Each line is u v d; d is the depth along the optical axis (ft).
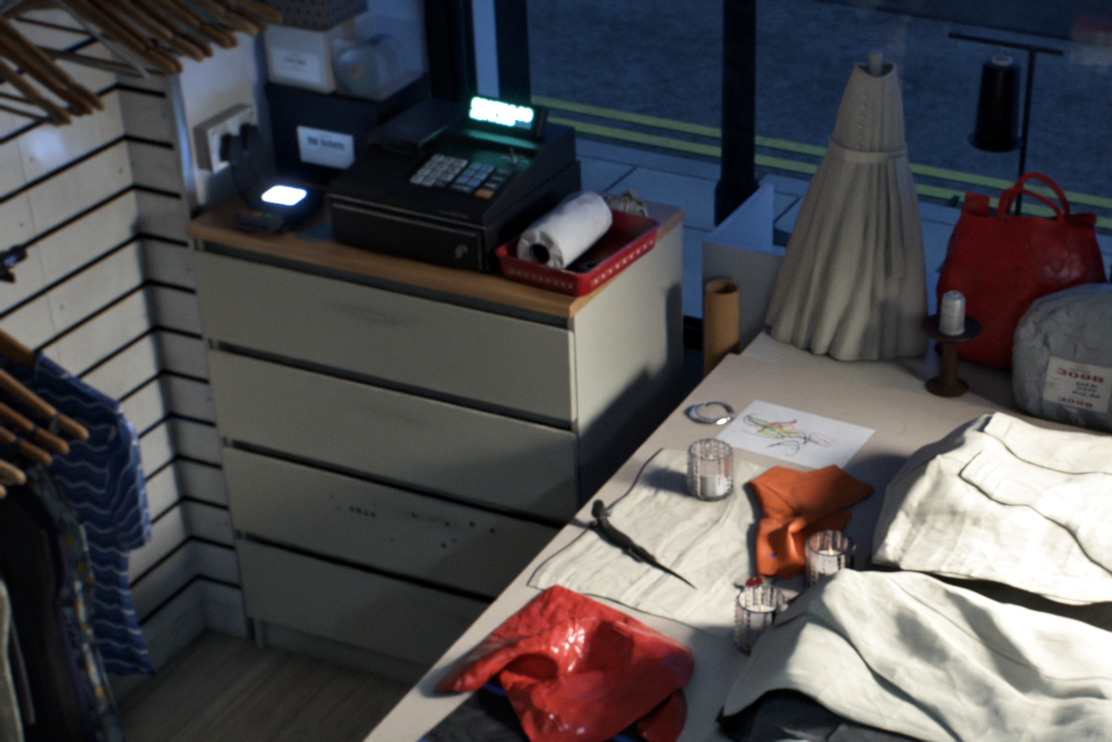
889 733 8.036
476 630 9.342
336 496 12.538
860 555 10.054
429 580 12.829
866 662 8.367
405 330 11.659
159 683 13.217
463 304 11.602
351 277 11.801
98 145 11.633
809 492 10.525
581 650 9.104
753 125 19.673
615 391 12.043
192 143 11.838
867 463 10.856
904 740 8.001
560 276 11.180
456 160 11.660
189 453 12.991
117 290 12.086
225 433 12.609
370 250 11.651
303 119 12.255
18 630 10.108
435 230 11.348
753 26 19.121
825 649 8.338
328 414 12.212
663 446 10.915
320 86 12.128
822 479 10.653
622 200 12.226
